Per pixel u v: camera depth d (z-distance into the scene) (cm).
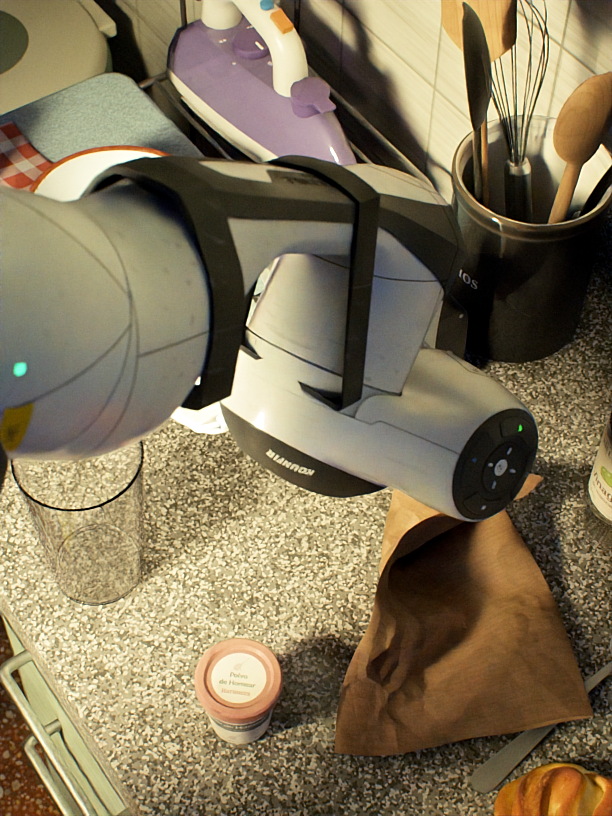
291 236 68.6
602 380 117.7
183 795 96.1
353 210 72.6
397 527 106.9
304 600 105.1
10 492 110.5
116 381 58.0
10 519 109.0
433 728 98.4
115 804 121.5
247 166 69.8
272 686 94.1
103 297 56.5
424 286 79.0
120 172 63.8
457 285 115.2
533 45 123.0
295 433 79.0
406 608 100.0
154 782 96.6
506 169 113.9
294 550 107.6
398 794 96.3
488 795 96.3
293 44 132.3
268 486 111.1
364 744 97.5
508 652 100.6
